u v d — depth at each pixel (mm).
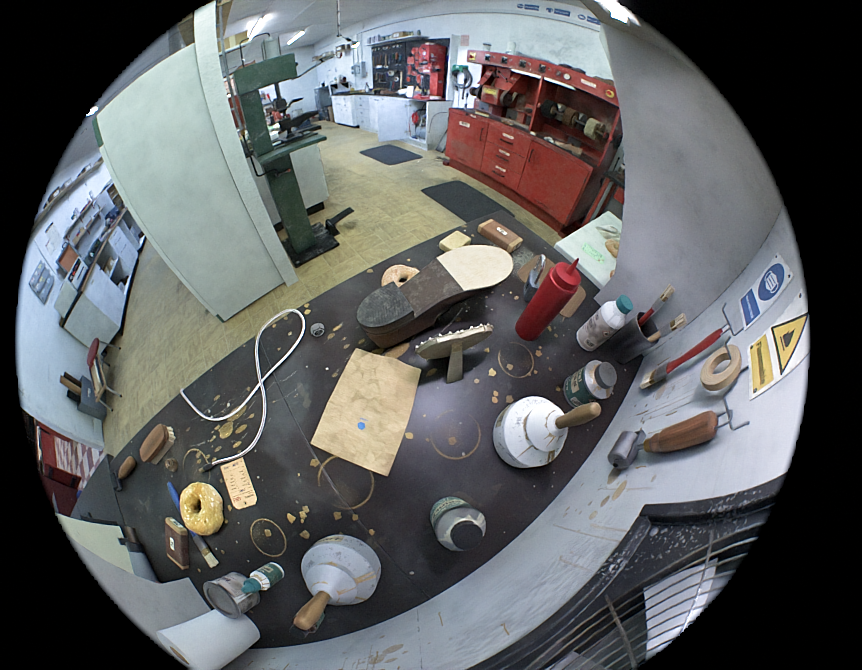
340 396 404
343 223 2018
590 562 132
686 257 246
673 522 81
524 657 57
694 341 243
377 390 397
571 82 915
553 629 72
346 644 159
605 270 580
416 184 2380
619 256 398
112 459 273
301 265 1767
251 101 686
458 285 391
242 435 362
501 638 98
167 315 1565
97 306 992
